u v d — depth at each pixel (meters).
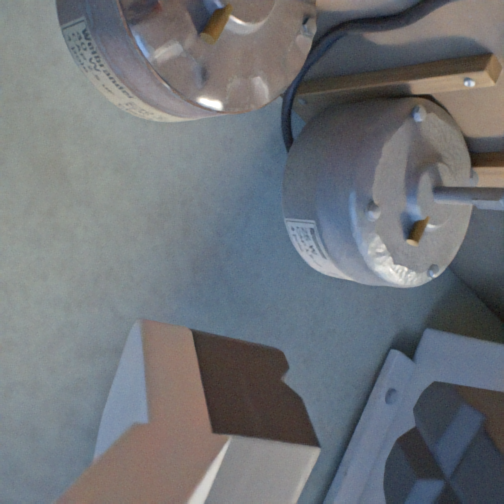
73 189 0.329
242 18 0.236
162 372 0.056
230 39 0.240
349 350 0.462
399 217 0.306
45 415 0.331
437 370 0.470
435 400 0.075
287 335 0.425
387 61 0.319
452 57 0.294
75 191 0.330
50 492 0.337
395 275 0.315
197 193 0.374
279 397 0.059
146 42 0.225
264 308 0.411
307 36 0.264
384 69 0.324
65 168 0.326
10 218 0.312
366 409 0.463
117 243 0.346
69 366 0.336
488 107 0.314
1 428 0.318
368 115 0.307
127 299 0.353
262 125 0.397
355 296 0.460
